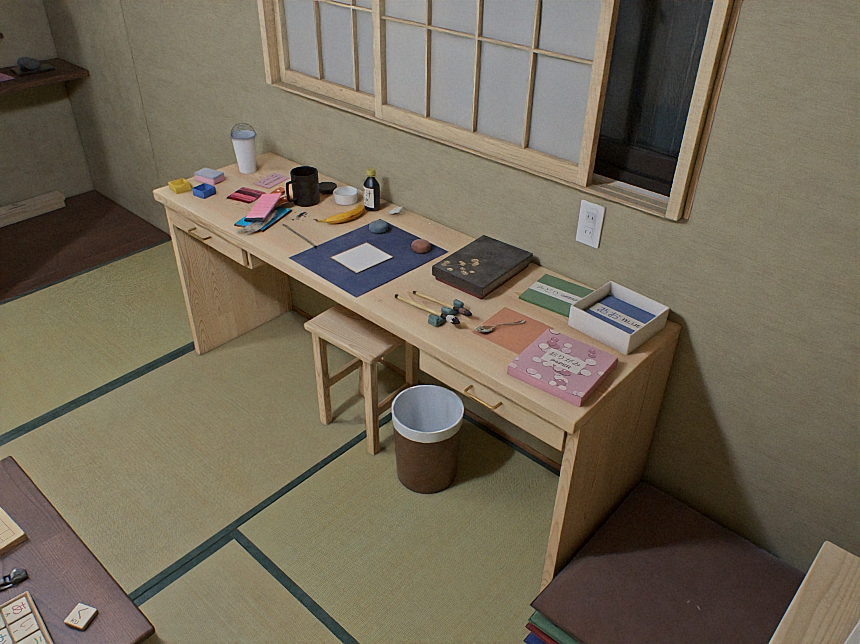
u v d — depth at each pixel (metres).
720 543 1.833
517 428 2.409
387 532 2.129
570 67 1.709
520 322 1.788
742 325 1.682
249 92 2.661
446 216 2.215
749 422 1.779
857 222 1.417
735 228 1.594
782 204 1.502
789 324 1.602
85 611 1.524
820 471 1.702
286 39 2.433
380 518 2.172
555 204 1.908
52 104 3.767
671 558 1.793
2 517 1.718
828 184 1.425
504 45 1.791
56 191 3.926
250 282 2.876
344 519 2.167
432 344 1.714
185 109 3.035
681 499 2.039
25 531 1.712
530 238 2.018
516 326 1.779
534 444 2.383
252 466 2.343
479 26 1.825
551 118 1.806
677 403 1.907
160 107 3.178
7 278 3.295
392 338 2.216
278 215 2.255
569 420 1.498
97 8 3.188
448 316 1.760
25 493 1.809
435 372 1.788
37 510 1.765
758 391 1.726
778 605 1.689
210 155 3.053
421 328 1.766
